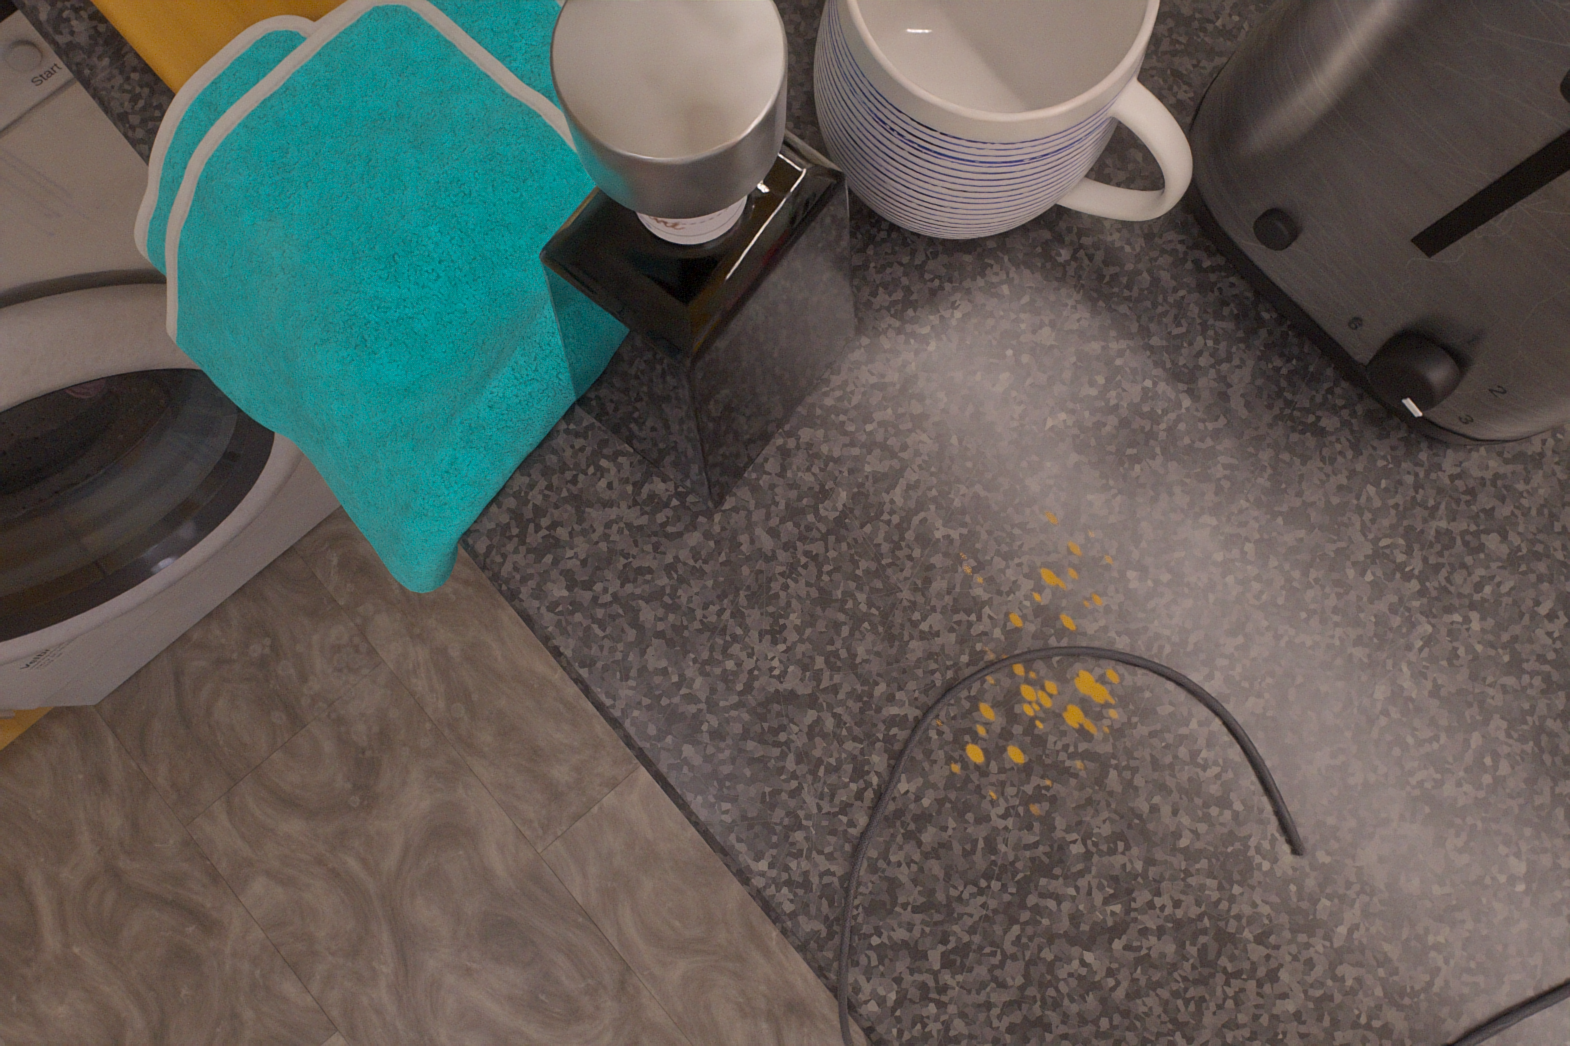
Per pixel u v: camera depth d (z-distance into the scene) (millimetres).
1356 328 315
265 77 336
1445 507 337
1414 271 283
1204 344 345
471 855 1197
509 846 1199
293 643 1234
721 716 327
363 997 1174
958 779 324
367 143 333
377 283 326
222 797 1207
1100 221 352
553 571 334
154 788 1209
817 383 343
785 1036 1168
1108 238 351
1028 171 291
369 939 1183
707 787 323
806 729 326
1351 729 326
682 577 333
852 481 338
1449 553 335
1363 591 333
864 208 353
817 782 324
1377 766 325
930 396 343
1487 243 259
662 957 1180
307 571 1247
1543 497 338
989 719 327
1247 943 316
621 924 1186
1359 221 286
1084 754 325
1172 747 325
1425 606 332
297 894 1191
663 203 178
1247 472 339
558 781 1210
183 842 1199
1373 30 246
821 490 338
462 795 1208
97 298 674
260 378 357
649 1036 1167
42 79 542
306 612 1240
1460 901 318
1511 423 305
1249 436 341
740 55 166
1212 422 341
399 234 327
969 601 332
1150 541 335
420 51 340
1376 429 341
